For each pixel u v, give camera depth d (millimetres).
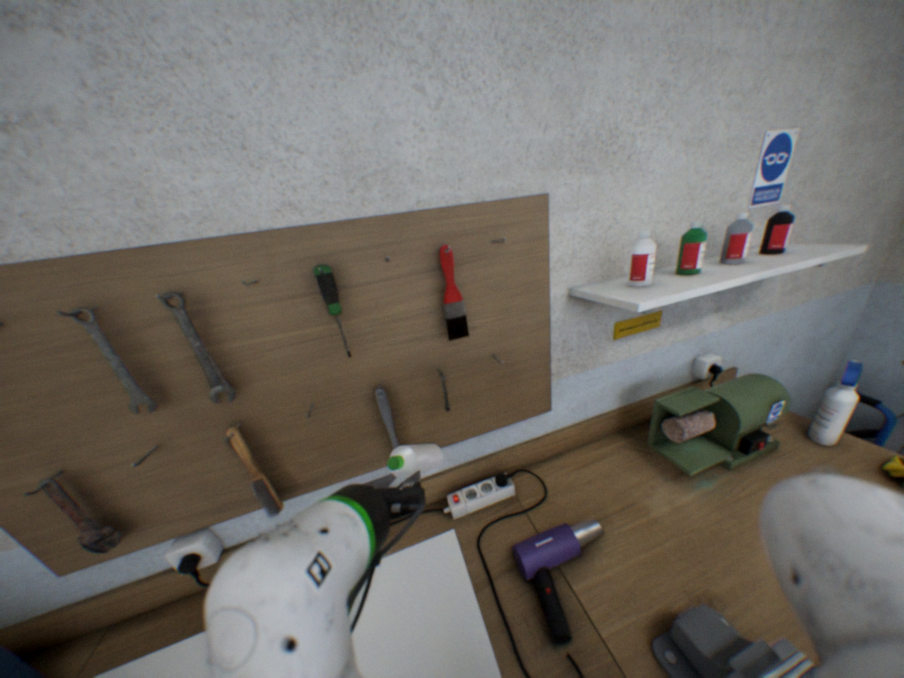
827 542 183
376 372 719
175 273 532
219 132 499
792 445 939
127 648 678
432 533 834
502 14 566
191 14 446
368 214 612
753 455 903
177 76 463
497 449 962
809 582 182
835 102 905
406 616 660
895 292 1305
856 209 1121
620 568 690
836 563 175
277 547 250
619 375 1024
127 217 500
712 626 524
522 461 991
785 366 1359
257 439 684
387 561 778
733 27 720
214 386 582
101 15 420
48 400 537
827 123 925
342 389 707
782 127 874
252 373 631
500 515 856
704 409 870
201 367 597
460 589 694
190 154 498
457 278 701
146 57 446
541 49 607
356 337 674
